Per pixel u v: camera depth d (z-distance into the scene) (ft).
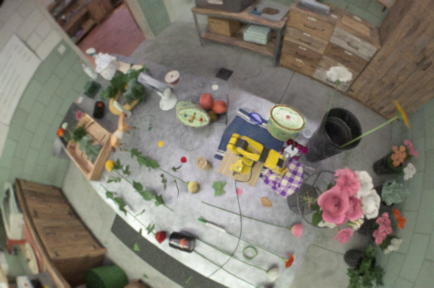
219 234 2.160
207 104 2.386
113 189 2.254
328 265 4.510
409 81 3.813
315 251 4.671
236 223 2.214
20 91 1.663
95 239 4.291
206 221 2.206
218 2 4.494
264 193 2.345
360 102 6.250
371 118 6.130
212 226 2.128
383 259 3.525
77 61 3.867
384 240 3.567
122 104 2.735
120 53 7.174
